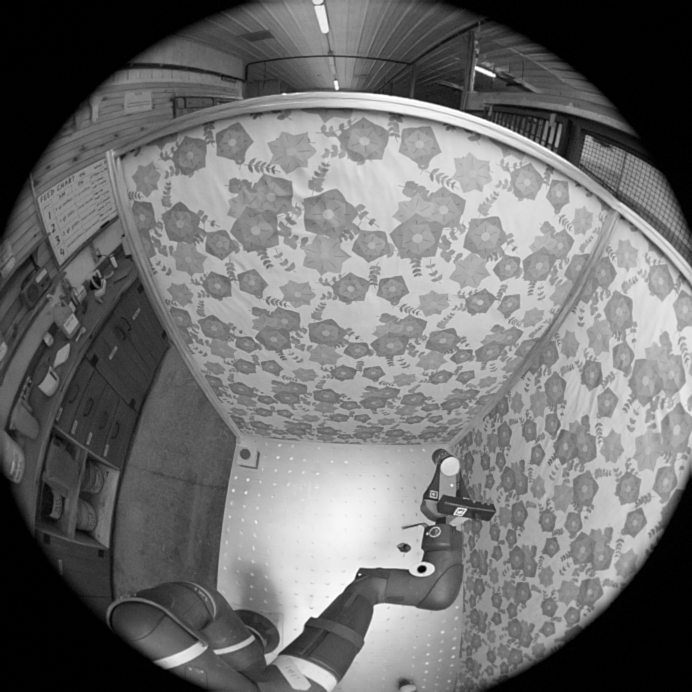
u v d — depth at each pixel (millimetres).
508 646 227
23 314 668
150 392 1835
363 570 379
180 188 275
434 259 376
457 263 378
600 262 300
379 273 402
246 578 598
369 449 960
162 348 1994
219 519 1302
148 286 391
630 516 155
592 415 325
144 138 186
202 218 319
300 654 150
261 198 305
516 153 223
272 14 833
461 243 350
